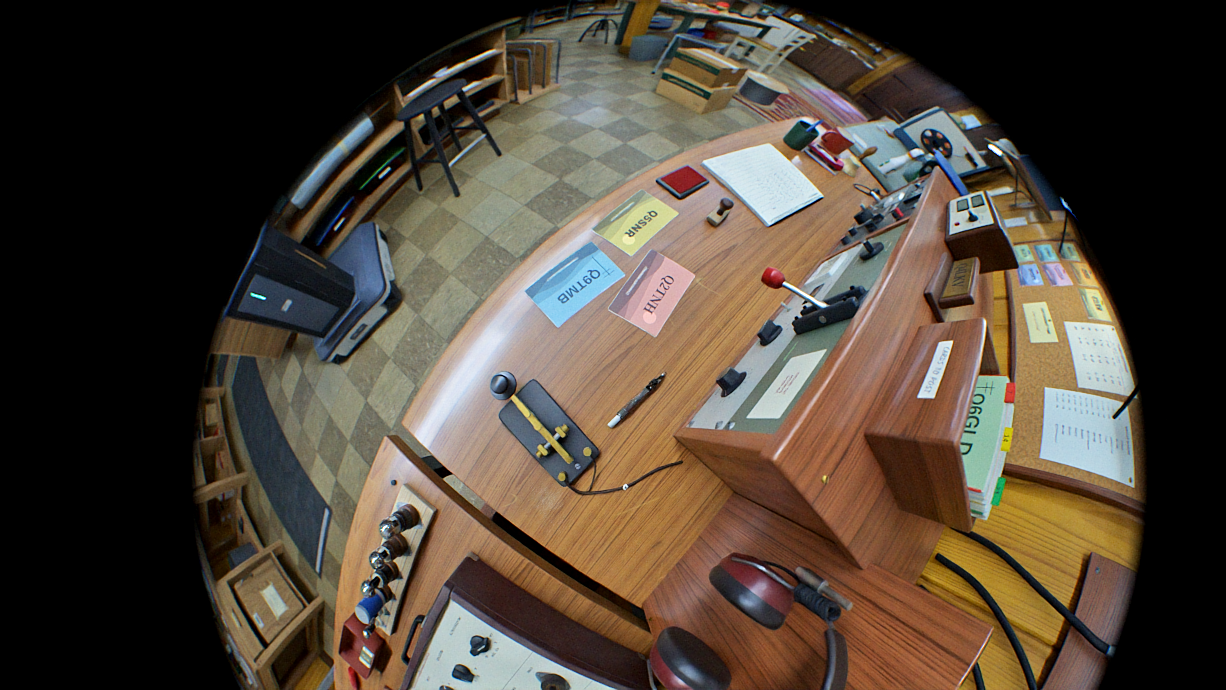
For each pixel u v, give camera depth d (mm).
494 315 373
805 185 445
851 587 235
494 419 404
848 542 220
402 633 371
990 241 139
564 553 466
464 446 396
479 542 398
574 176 903
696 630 364
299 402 658
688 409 480
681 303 446
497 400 400
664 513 499
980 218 135
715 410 401
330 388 746
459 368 373
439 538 378
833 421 194
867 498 218
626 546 492
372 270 567
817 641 226
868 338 194
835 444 198
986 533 232
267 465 562
